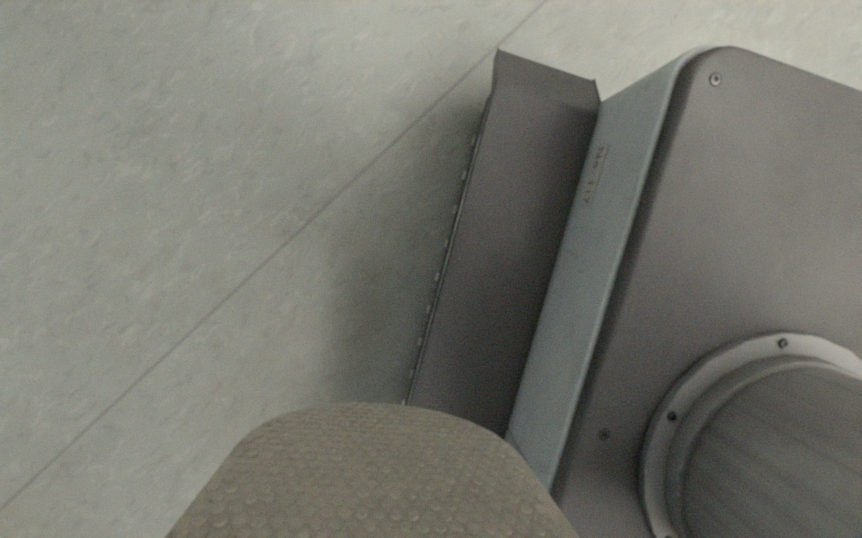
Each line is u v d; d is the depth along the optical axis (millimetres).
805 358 264
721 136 255
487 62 471
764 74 253
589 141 357
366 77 460
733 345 267
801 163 263
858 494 177
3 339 454
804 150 262
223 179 457
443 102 471
